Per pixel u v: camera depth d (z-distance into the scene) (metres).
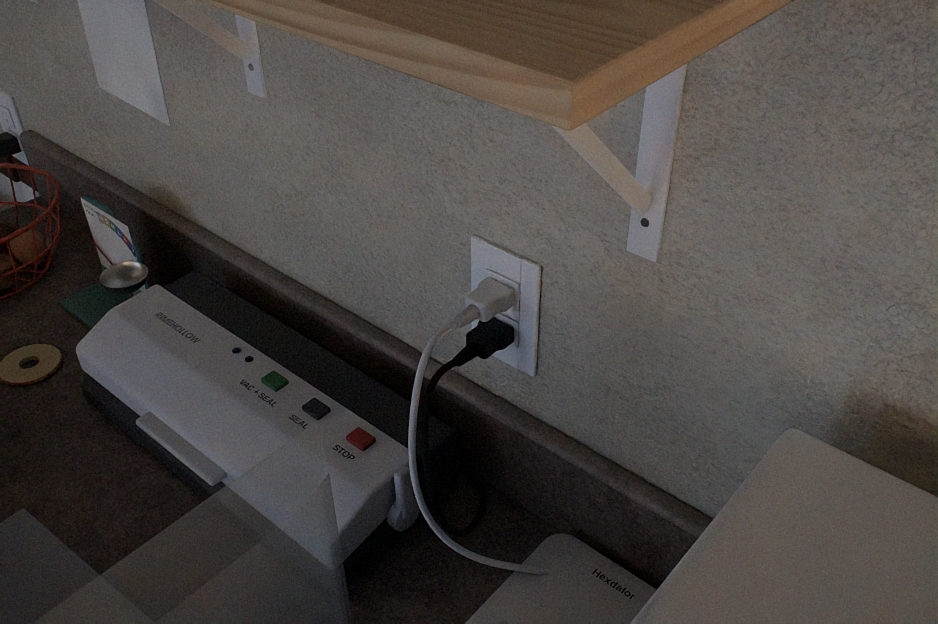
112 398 0.894
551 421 0.765
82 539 0.794
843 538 0.442
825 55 0.460
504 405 0.787
